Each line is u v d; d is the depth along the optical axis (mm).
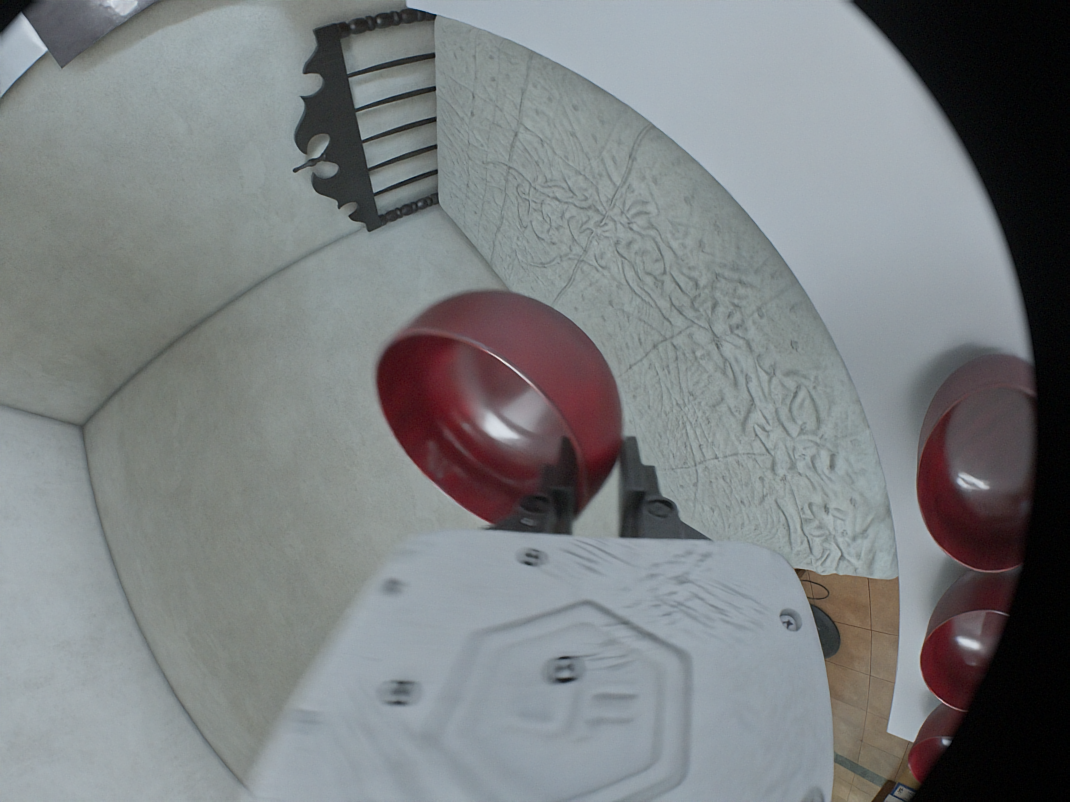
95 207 588
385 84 805
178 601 1165
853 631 580
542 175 746
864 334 111
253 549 1217
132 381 1356
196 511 1242
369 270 1432
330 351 1361
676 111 150
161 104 468
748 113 103
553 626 52
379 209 1417
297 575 1201
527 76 519
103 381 1221
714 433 684
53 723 393
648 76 144
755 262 384
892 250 65
